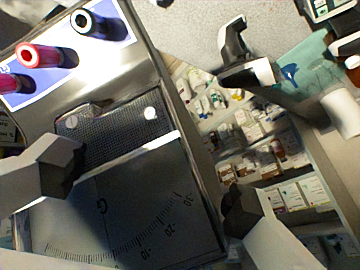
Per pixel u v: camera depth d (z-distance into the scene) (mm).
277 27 483
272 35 502
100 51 108
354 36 380
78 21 88
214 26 437
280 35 509
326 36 552
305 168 1195
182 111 120
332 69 716
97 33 92
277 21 467
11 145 1325
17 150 1358
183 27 420
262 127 1374
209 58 520
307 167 1188
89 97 116
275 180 1318
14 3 448
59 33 105
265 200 85
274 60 593
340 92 876
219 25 437
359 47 385
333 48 412
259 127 1344
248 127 1315
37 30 105
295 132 982
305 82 753
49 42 107
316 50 596
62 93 116
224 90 1524
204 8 394
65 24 104
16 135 1425
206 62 530
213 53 507
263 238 77
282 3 427
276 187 1028
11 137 1402
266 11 435
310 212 1155
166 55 1636
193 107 1633
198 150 114
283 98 833
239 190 86
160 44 443
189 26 421
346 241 834
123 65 110
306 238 954
